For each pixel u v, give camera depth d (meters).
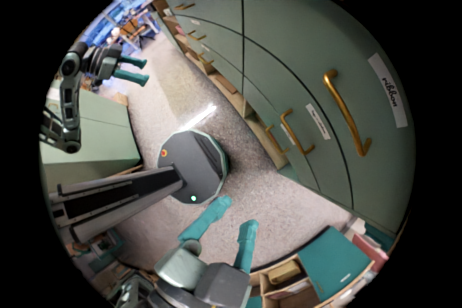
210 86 0.890
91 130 0.370
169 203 0.948
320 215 0.780
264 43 0.117
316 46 0.053
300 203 0.813
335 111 0.096
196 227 0.093
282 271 0.627
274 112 0.283
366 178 0.070
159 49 0.981
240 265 0.080
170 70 0.942
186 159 0.642
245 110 0.601
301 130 0.214
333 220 0.750
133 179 0.310
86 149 0.301
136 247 1.097
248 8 0.058
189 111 0.912
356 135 0.056
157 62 0.973
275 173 0.840
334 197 0.183
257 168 0.856
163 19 0.281
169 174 0.555
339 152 0.125
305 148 0.239
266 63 0.160
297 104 0.173
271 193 0.844
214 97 0.886
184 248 0.060
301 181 0.381
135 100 1.005
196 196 0.638
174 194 0.656
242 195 0.870
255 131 0.749
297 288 0.338
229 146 0.877
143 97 0.985
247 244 0.110
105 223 0.116
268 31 0.086
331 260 0.328
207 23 0.152
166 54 0.958
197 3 0.075
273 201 0.842
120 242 1.000
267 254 0.844
